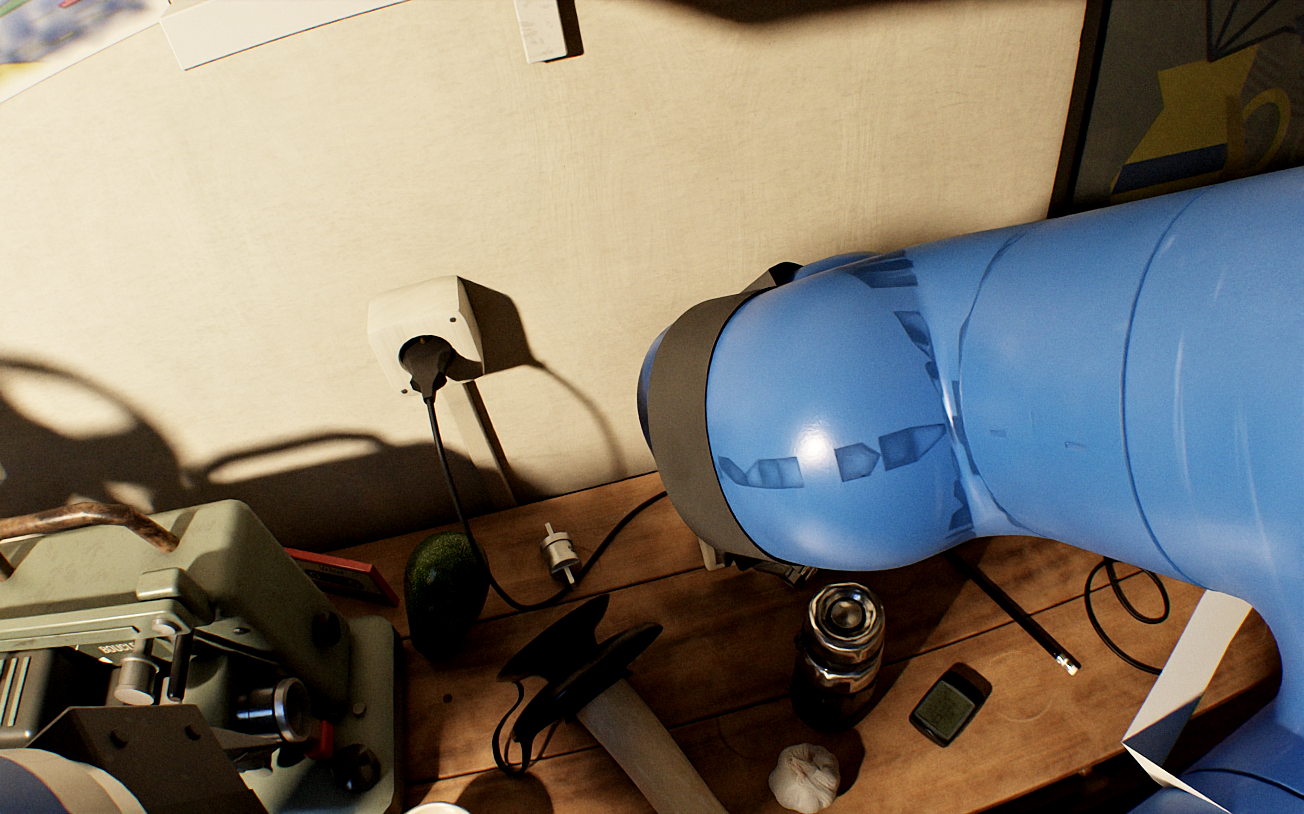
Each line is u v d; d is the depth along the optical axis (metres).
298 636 0.517
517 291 0.587
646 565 0.683
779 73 0.504
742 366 0.196
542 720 0.579
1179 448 0.108
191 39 0.209
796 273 0.297
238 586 0.453
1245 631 0.545
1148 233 0.124
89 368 0.542
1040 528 0.164
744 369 0.195
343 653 0.585
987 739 0.536
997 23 0.503
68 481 0.617
